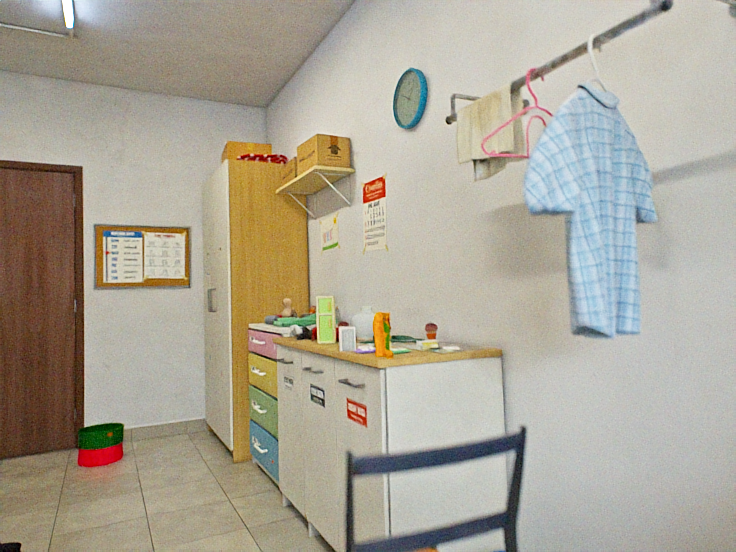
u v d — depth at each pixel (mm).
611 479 1541
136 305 4176
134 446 3948
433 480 1778
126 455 3727
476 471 1859
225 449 3782
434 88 2335
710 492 1296
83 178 4057
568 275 1150
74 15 3144
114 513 2724
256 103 4600
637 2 1459
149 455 3704
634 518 1478
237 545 2323
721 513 1275
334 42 3329
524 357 1848
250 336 3403
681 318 1351
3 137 3847
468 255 2125
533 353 1810
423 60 2413
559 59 1295
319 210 3586
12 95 3885
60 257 3966
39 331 3885
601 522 1574
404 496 1726
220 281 3726
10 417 3785
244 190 3576
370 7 2883
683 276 1346
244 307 3537
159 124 4320
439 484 1788
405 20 2554
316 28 3346
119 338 4112
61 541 2436
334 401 2065
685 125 1340
